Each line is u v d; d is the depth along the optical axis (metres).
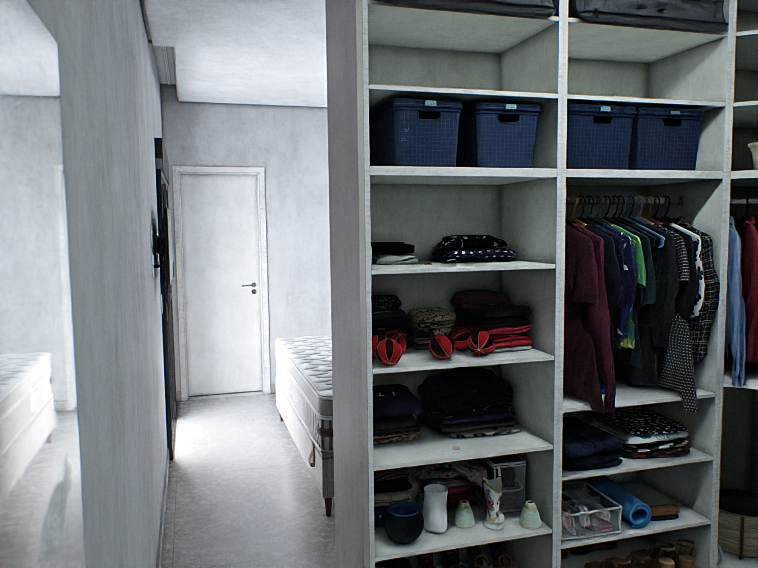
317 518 3.538
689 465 2.752
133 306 2.244
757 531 2.807
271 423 5.265
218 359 6.172
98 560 1.262
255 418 5.409
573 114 2.338
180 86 5.155
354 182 2.165
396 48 2.572
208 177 6.010
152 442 2.959
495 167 2.305
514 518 2.532
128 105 2.350
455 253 2.473
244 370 6.250
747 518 2.816
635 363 2.545
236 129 5.934
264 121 5.998
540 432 2.498
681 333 2.539
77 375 1.110
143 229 2.896
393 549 2.301
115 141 1.862
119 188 1.924
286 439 4.863
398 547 2.314
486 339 2.343
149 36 3.908
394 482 2.520
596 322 2.442
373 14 2.178
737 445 3.223
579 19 2.295
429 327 2.536
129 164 2.298
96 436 1.296
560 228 2.341
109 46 1.799
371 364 2.182
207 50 4.123
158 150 4.262
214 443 4.793
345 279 2.341
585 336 2.444
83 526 1.112
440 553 2.810
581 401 2.505
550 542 2.456
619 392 2.631
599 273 2.423
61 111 1.055
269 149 6.032
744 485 3.257
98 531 1.276
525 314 2.477
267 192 6.059
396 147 2.203
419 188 2.647
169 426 4.427
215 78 4.895
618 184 2.809
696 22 2.377
